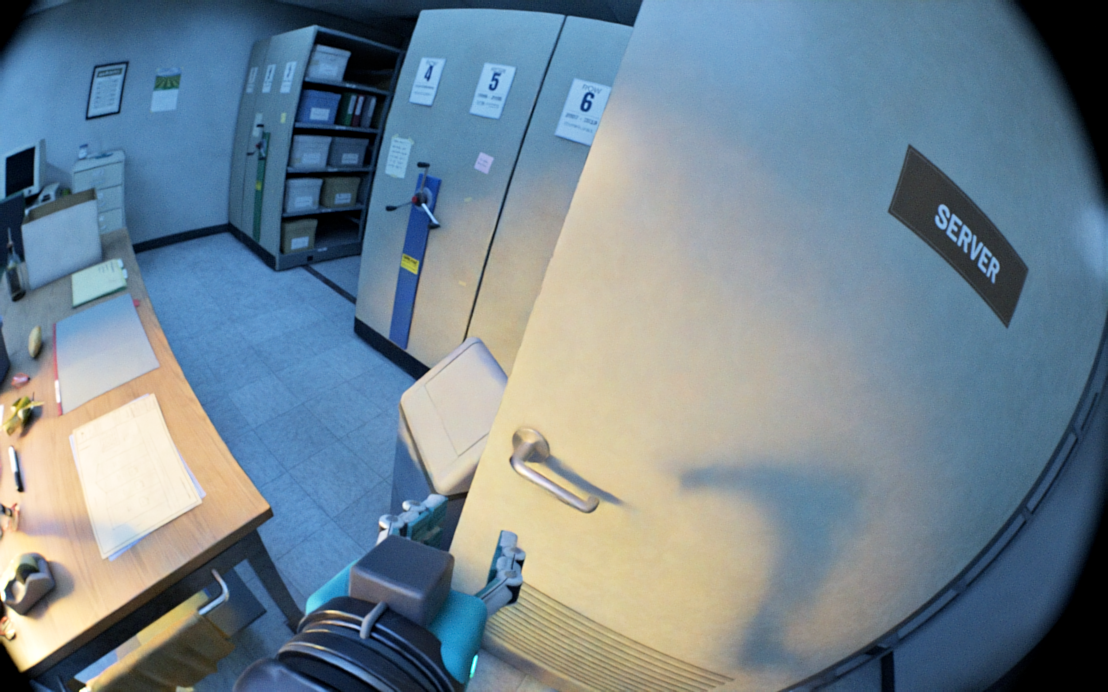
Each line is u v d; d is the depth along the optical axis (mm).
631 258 411
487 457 622
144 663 180
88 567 198
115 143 1391
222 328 1846
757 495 417
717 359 398
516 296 1630
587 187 407
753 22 249
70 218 543
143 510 345
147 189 1920
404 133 1629
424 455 875
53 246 500
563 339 485
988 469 210
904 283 261
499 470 619
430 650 96
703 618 521
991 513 200
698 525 473
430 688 85
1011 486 174
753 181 320
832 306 315
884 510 322
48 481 224
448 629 112
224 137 2398
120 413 444
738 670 523
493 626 862
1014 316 165
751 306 362
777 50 251
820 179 282
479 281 1701
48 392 331
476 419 864
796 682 458
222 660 578
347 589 118
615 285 430
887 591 327
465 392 924
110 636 161
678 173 355
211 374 1531
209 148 2317
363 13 2508
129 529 303
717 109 310
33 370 320
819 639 411
